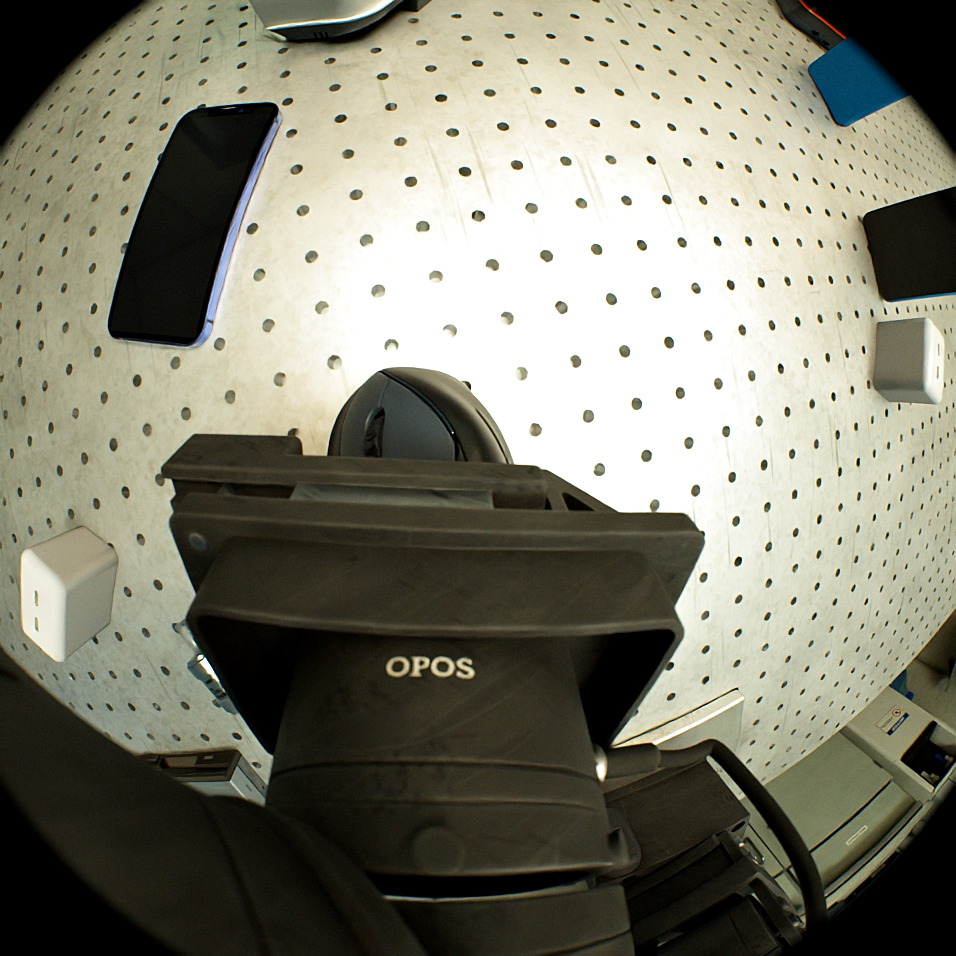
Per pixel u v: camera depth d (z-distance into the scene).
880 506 0.229
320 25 0.128
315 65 0.149
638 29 0.162
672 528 0.078
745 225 0.188
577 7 0.156
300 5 0.111
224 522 0.070
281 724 0.058
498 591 0.067
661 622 0.063
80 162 0.134
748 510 0.210
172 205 0.146
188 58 0.133
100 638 0.177
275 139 0.155
